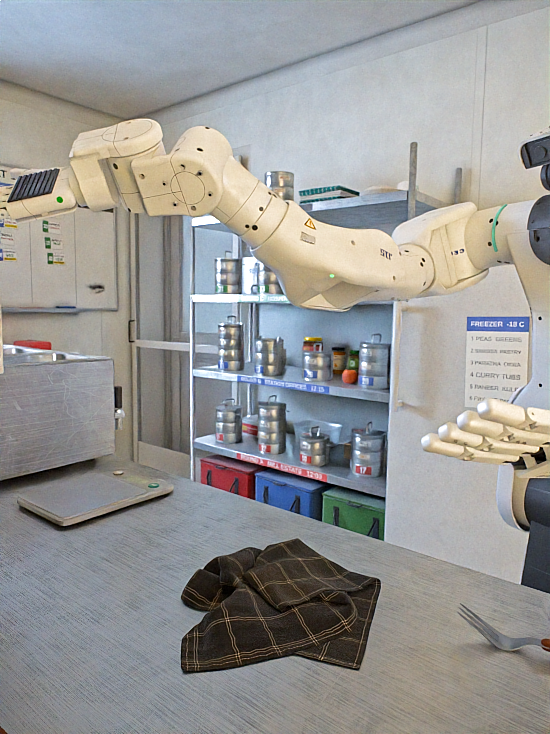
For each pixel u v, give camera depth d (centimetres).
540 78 197.5
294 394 282.1
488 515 155.6
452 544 163.2
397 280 77.9
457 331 157.3
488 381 152.5
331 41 242.9
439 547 166.0
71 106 321.9
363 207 200.5
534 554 88.8
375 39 237.9
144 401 369.3
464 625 54.6
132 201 69.8
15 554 68.5
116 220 350.7
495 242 88.6
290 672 47.2
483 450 39.2
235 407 260.8
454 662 48.8
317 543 73.1
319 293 76.6
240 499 89.3
